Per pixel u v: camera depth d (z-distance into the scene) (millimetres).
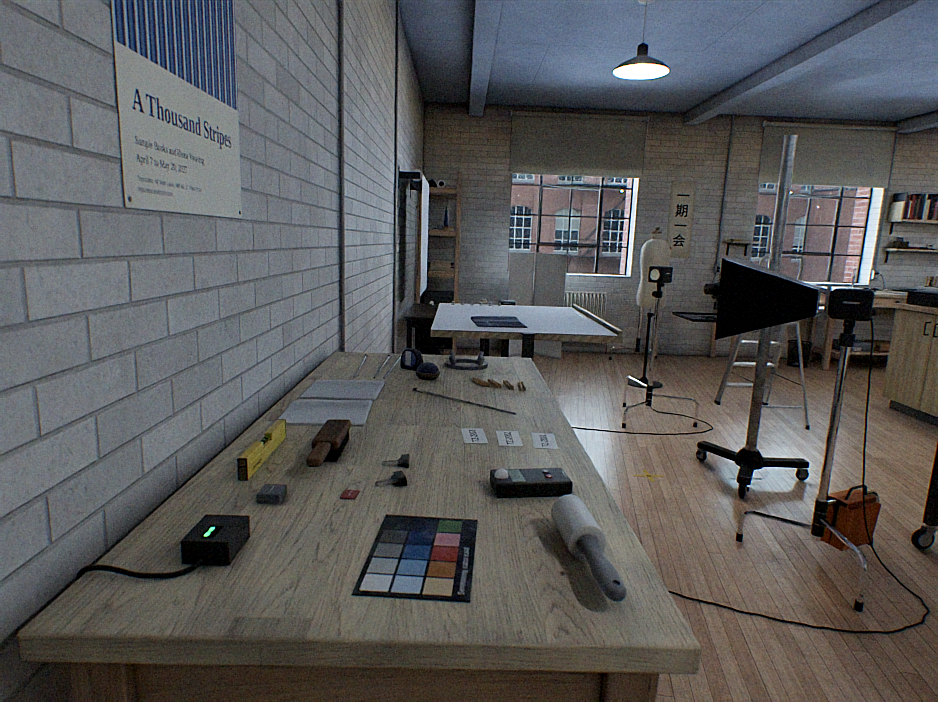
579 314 3590
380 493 991
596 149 6997
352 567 767
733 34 4375
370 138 3056
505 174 7048
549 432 1343
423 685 698
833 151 7050
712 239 7234
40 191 680
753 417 3429
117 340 844
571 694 704
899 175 7132
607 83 5822
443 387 1716
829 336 6800
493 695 702
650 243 5535
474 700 703
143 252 905
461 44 4819
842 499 2591
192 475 1099
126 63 841
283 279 1627
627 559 811
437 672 695
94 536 804
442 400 1577
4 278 631
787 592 2360
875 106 6342
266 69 1435
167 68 957
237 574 742
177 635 627
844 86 5627
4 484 640
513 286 6841
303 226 1816
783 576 2475
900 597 2354
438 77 5827
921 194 7027
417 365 1907
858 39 4015
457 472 1093
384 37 3452
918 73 5146
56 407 719
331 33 2107
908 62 4863
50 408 709
